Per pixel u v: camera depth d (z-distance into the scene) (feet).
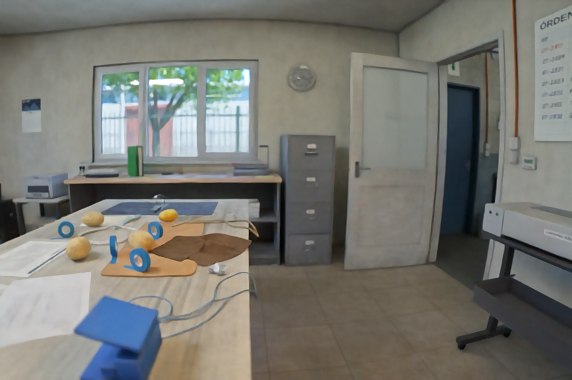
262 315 6.945
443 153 9.526
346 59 11.271
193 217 4.410
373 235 9.576
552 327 3.552
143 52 10.332
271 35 10.821
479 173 12.684
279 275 9.276
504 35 5.891
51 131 10.250
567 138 4.536
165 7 9.114
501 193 6.439
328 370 4.992
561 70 4.549
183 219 4.283
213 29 10.535
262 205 11.655
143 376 1.145
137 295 2.017
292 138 9.434
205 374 1.290
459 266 9.490
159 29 10.278
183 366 1.332
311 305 7.443
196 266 2.629
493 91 12.237
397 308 7.117
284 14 10.235
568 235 3.272
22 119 9.993
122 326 1.231
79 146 10.498
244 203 5.540
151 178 9.279
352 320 6.691
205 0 8.867
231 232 3.714
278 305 7.439
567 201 4.589
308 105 11.355
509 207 4.665
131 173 9.974
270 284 8.639
